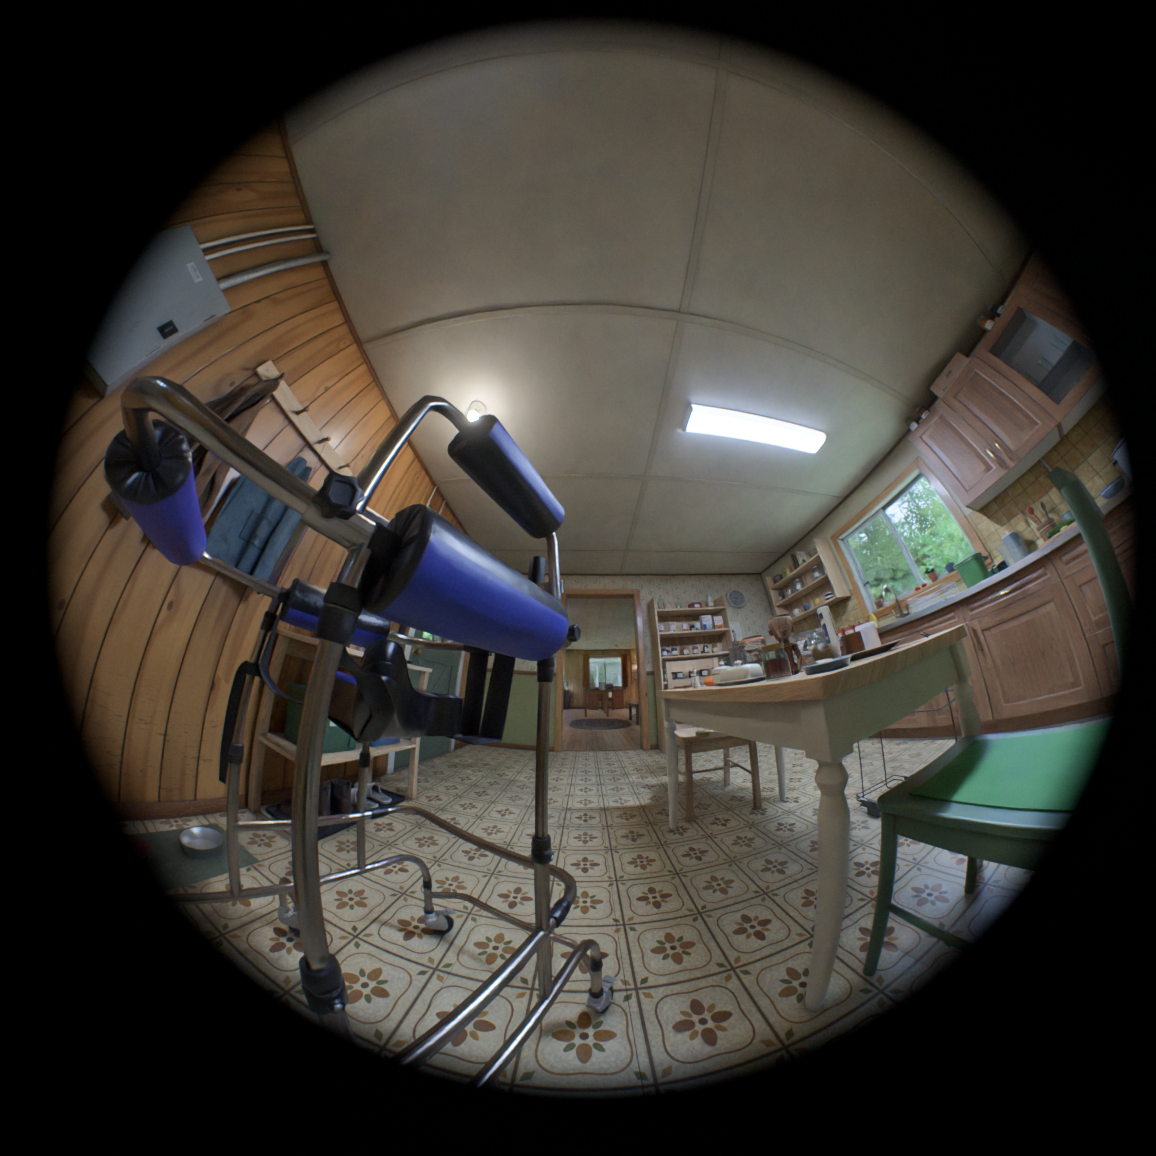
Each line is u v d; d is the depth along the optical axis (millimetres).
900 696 296
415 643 523
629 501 2288
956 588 863
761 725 467
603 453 1815
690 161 323
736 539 2827
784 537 2766
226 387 326
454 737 330
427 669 1301
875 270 455
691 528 2648
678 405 1445
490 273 767
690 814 901
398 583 125
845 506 2057
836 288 630
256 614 564
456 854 569
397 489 1534
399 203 376
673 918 318
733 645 957
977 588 571
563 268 782
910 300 476
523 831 828
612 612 5301
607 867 591
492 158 310
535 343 1113
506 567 223
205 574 360
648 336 1079
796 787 937
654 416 1529
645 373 1272
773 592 3122
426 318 899
